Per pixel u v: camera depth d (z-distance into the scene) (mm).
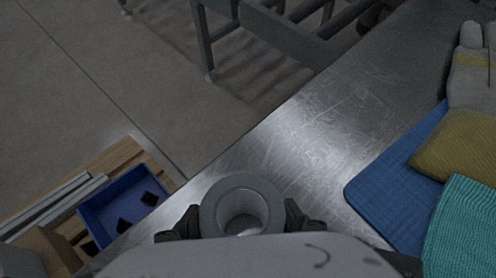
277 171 241
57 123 1258
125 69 1456
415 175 236
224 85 1396
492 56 300
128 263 91
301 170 241
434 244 197
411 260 114
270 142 257
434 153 231
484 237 200
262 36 923
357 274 76
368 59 321
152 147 1190
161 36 1611
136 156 1017
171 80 1413
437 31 350
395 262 113
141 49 1546
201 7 1091
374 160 244
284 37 850
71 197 871
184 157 1164
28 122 1261
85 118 1275
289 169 242
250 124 1261
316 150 252
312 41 779
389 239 207
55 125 1252
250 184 179
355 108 280
